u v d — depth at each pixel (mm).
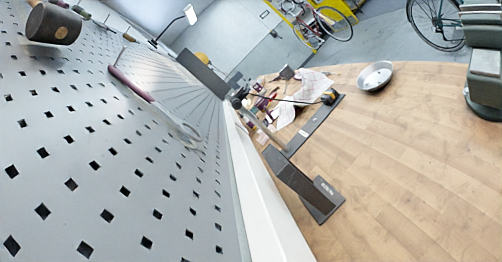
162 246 128
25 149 69
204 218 207
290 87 1231
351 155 446
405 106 375
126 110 259
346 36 3626
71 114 143
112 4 1361
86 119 162
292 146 706
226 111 1355
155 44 1319
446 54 1051
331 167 479
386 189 302
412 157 289
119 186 142
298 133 736
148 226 134
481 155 142
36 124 91
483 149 141
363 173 378
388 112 418
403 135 338
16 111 71
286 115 935
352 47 3008
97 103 202
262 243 223
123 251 95
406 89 398
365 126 466
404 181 276
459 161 185
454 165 192
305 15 7896
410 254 179
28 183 60
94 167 147
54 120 115
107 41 439
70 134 127
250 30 4213
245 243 248
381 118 430
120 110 243
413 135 313
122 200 133
